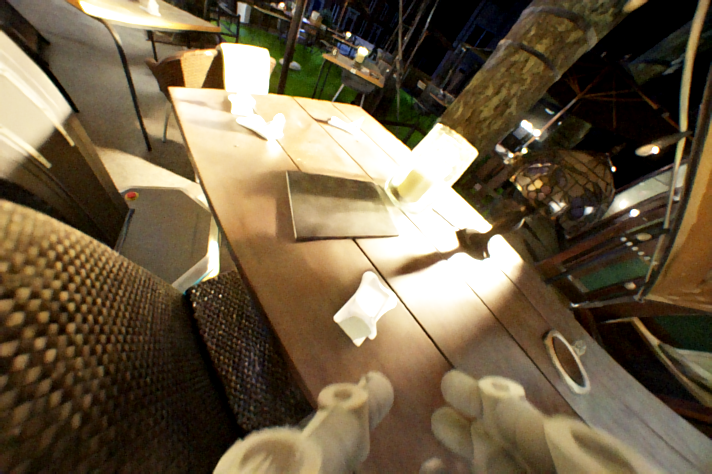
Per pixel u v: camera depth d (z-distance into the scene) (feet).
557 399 1.021
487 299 1.360
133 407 0.487
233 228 0.920
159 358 0.723
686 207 2.337
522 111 3.289
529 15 2.616
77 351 0.418
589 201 0.963
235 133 1.380
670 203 2.365
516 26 2.819
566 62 2.625
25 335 0.351
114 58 5.256
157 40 7.274
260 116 1.673
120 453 0.407
